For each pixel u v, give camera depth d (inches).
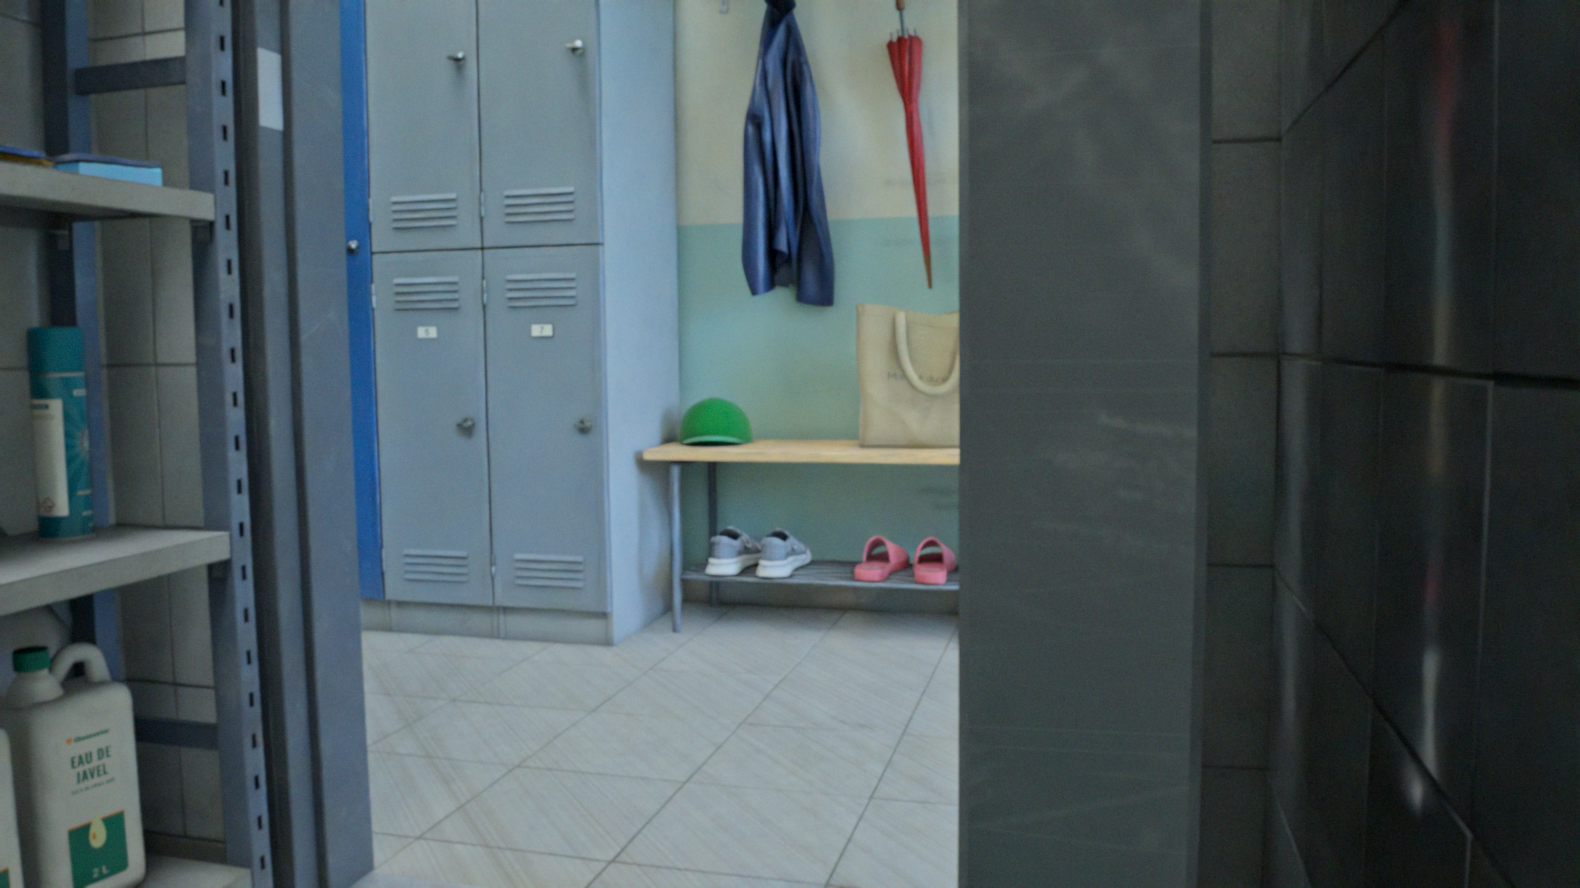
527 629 110.16
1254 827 44.94
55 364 48.66
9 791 44.08
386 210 109.33
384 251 109.72
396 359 110.28
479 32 105.52
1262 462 43.84
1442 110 22.09
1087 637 7.52
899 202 117.35
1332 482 32.83
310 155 56.09
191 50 50.23
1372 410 28.03
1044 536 7.54
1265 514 43.95
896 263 117.87
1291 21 39.88
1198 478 7.29
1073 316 7.39
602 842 65.16
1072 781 7.62
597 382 105.28
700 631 113.37
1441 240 22.24
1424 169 23.40
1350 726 29.90
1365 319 28.82
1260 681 44.47
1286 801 39.70
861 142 117.82
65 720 47.38
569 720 86.69
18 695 46.89
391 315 110.05
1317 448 35.18
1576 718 15.52
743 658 103.43
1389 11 26.12
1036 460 7.52
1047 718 7.63
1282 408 42.10
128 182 45.73
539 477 107.48
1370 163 28.23
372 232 109.86
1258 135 42.95
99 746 48.77
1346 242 31.08
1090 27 7.22
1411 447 24.42
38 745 46.51
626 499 110.50
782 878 60.56
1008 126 7.40
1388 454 26.41
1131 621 7.45
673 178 121.77
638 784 73.91
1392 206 26.06
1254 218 43.22
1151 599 7.41
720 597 125.03
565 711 88.85
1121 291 7.30
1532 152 17.36
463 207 107.29
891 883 59.82
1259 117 42.89
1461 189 20.95
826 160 118.86
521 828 67.10
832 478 121.28
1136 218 7.25
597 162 103.65
